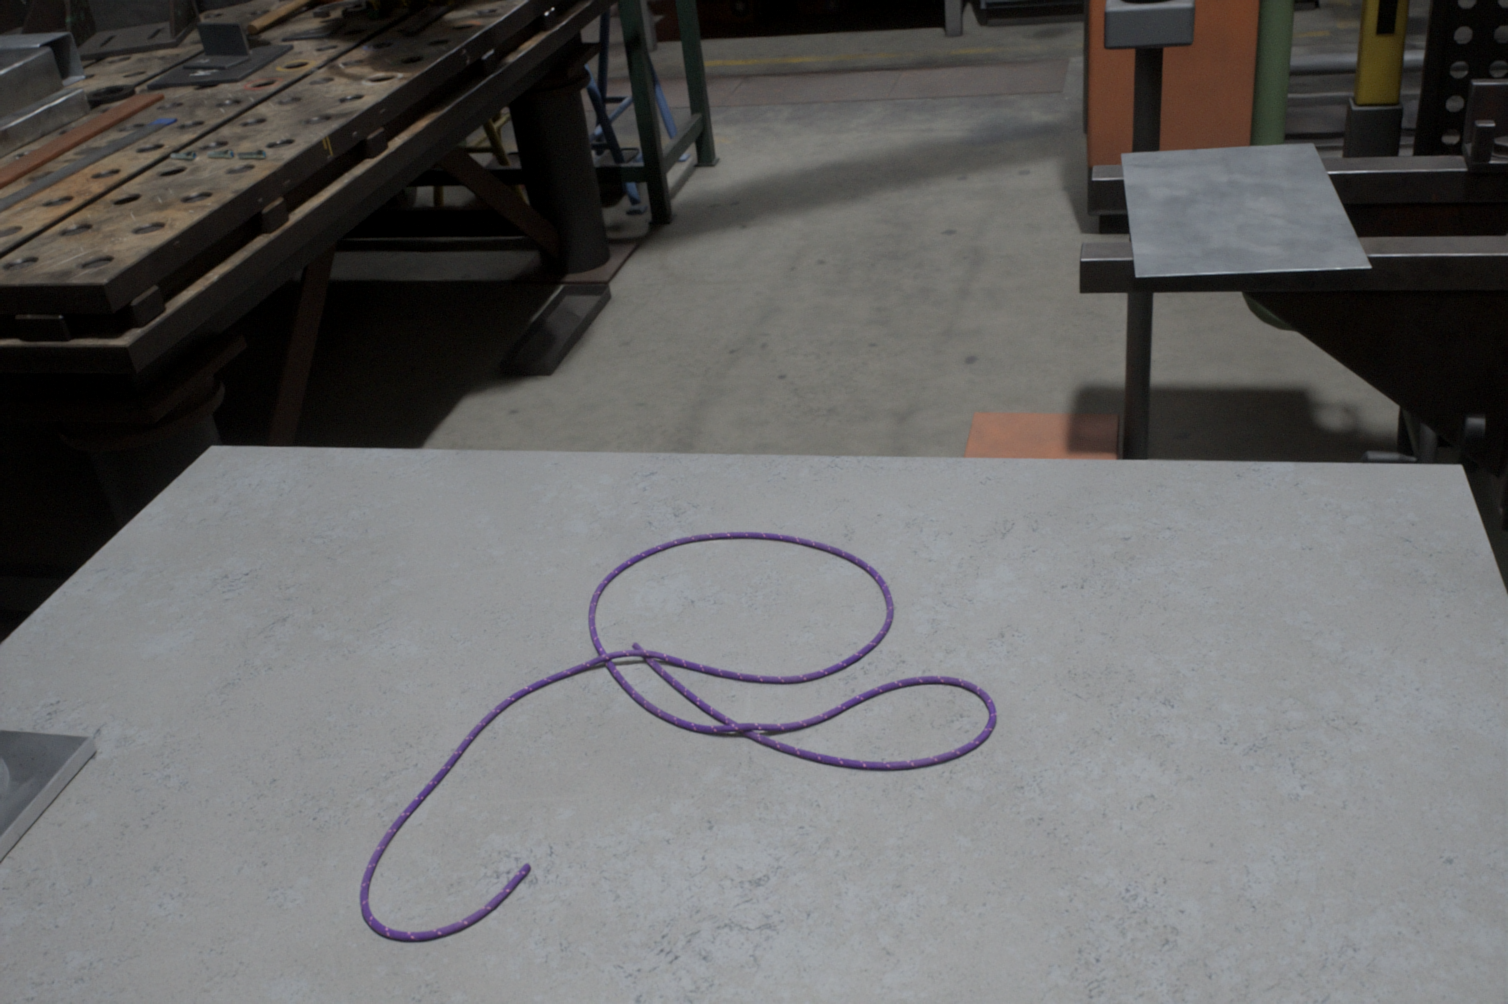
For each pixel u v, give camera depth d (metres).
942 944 0.803
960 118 4.784
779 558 1.149
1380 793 0.866
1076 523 1.147
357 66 2.851
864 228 4.032
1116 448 2.541
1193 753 0.911
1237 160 1.540
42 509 3.118
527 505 1.264
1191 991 0.760
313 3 3.417
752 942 0.818
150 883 0.911
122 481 2.270
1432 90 1.946
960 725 0.955
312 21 3.268
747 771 0.939
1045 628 1.035
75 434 2.214
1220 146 3.537
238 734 1.031
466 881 0.883
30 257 2.071
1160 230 1.400
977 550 1.129
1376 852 0.827
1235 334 3.227
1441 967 0.755
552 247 3.845
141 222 2.150
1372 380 1.378
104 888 0.911
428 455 1.363
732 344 3.471
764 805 0.910
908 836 0.875
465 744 0.987
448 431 3.232
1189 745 0.918
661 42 6.107
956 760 0.927
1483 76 1.930
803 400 3.180
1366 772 0.882
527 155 3.787
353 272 4.151
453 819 0.931
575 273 3.936
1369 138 2.027
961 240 3.878
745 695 1.005
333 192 2.462
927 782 0.913
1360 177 1.482
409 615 1.136
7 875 0.930
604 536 1.206
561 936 0.837
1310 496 1.145
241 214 2.234
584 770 0.957
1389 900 0.797
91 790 0.995
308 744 1.013
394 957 0.838
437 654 1.087
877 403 3.131
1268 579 1.058
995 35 5.623
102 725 1.057
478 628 1.111
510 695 1.035
